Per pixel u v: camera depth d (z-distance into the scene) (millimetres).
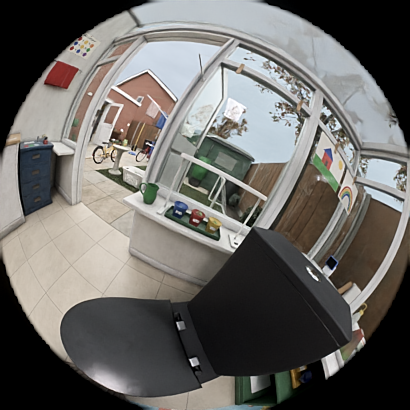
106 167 2079
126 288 587
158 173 719
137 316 232
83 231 700
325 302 84
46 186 441
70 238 547
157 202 651
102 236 815
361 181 478
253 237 251
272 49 266
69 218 661
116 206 1275
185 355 167
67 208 710
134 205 514
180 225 563
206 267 865
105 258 673
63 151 477
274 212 740
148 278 762
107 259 678
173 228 537
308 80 357
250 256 242
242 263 254
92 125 639
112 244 823
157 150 631
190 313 350
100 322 138
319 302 88
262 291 186
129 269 734
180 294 768
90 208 959
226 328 207
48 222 423
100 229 858
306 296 113
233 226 787
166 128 576
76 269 423
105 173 1830
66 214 657
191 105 577
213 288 303
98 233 808
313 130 526
